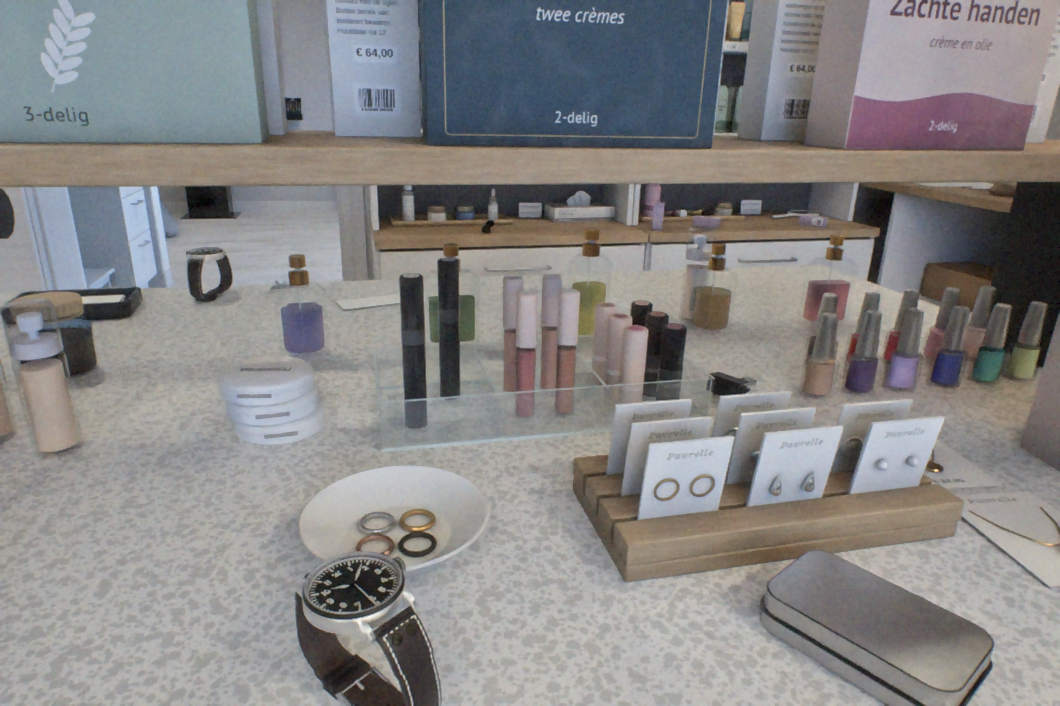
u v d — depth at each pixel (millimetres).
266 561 399
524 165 435
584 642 345
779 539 403
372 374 668
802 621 336
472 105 433
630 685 321
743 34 2371
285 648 337
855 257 2455
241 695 310
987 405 632
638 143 460
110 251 3745
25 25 367
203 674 321
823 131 513
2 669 321
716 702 313
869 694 319
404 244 2073
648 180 457
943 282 2478
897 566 408
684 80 452
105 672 321
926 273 2545
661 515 404
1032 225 726
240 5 389
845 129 493
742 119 602
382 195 2392
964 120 518
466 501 429
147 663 326
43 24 369
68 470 489
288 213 7046
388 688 309
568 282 1019
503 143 445
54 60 375
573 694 315
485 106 435
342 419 575
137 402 597
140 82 389
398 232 2167
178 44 388
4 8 362
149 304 868
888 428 414
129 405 591
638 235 2236
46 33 370
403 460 513
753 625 359
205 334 767
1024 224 734
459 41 420
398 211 2423
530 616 362
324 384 643
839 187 2602
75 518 435
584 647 342
